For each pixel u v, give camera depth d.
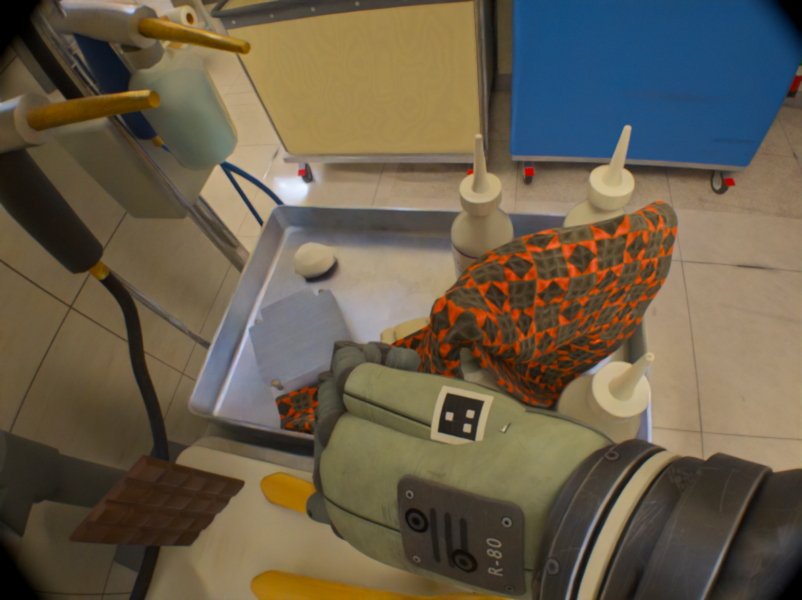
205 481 0.284
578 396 0.273
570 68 1.204
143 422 0.506
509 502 0.107
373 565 0.287
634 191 1.568
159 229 0.511
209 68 2.706
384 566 0.286
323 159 1.750
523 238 0.257
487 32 1.459
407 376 0.138
